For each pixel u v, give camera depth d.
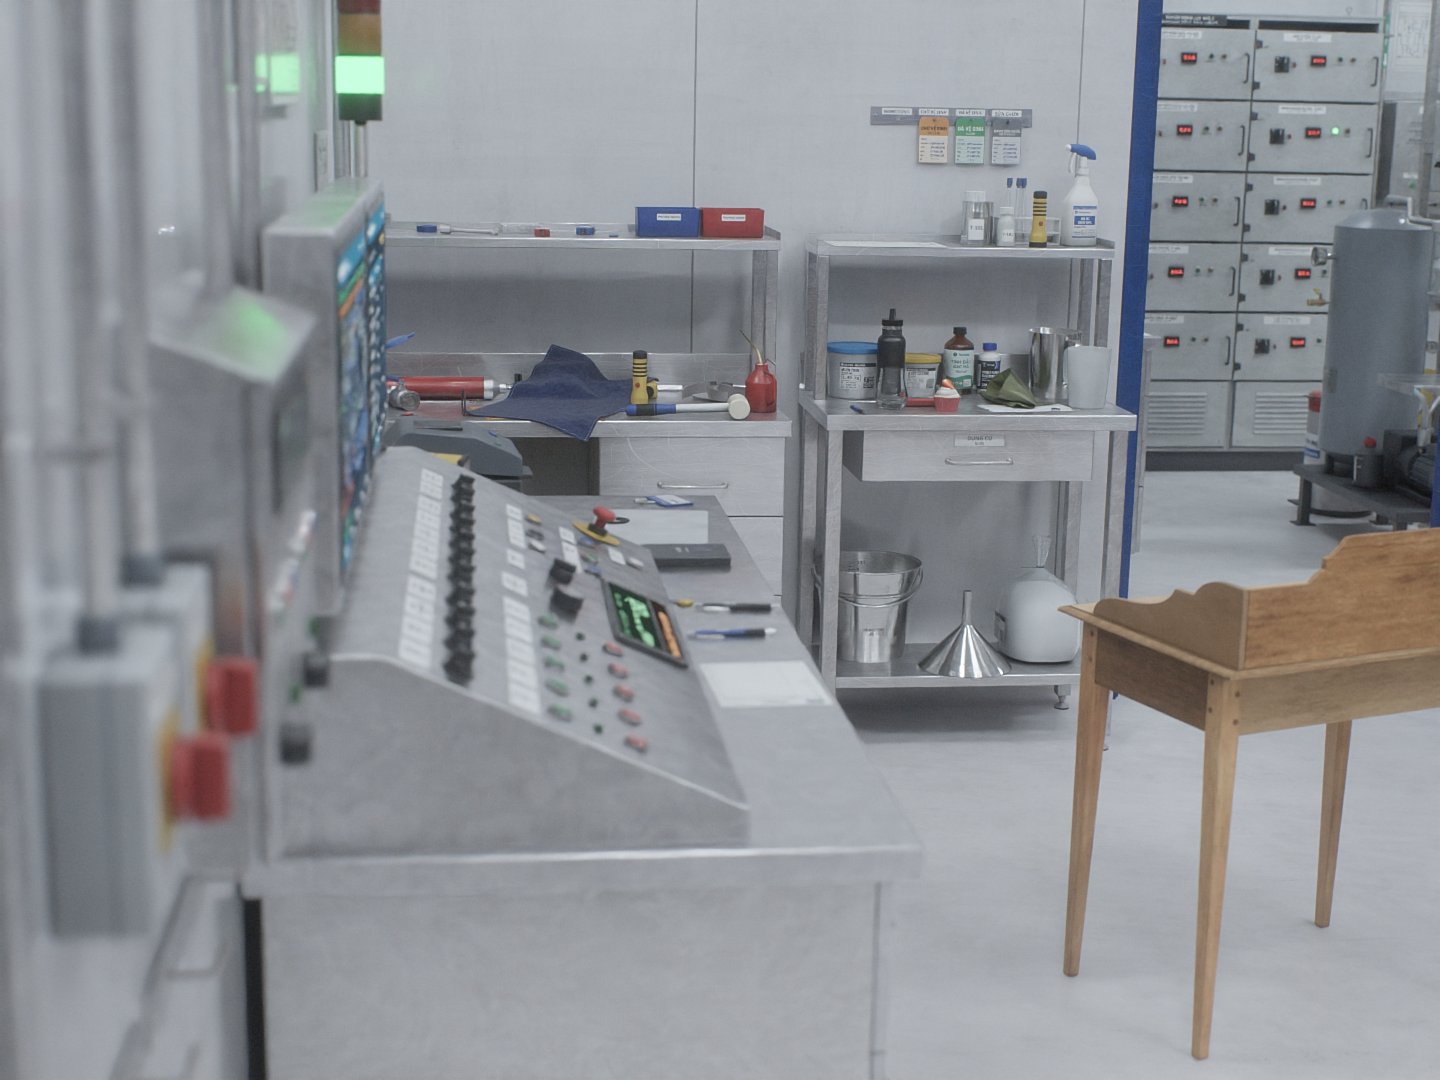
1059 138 5.690
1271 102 9.821
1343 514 8.756
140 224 1.347
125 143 1.330
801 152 5.617
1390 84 9.949
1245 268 9.560
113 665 1.204
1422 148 8.371
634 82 5.527
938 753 5.530
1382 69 9.749
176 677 1.361
